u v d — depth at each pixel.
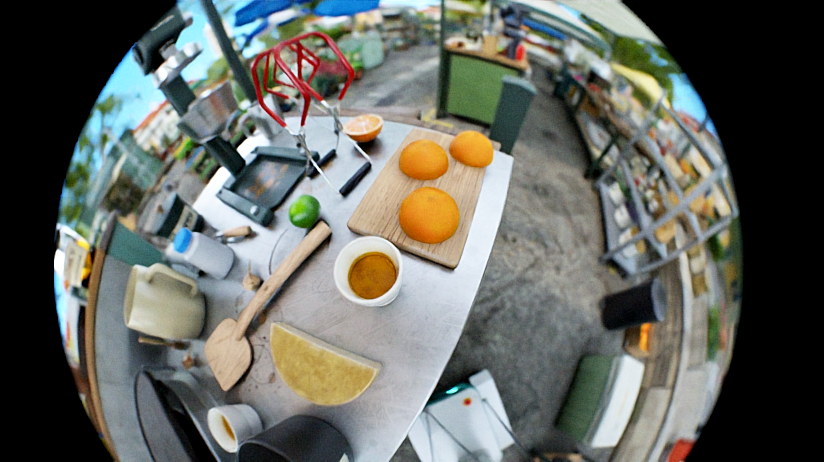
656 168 0.526
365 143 0.324
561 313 1.017
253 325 0.223
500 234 1.239
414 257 0.239
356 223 0.241
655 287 0.474
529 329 1.014
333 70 2.048
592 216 1.243
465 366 0.986
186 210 0.250
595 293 1.022
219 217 0.305
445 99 1.536
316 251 0.253
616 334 0.878
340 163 0.309
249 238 0.273
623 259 0.921
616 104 0.819
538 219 1.261
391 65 2.756
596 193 1.334
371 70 2.682
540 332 0.998
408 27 2.984
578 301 1.025
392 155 0.281
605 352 0.854
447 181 0.255
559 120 1.844
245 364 0.196
